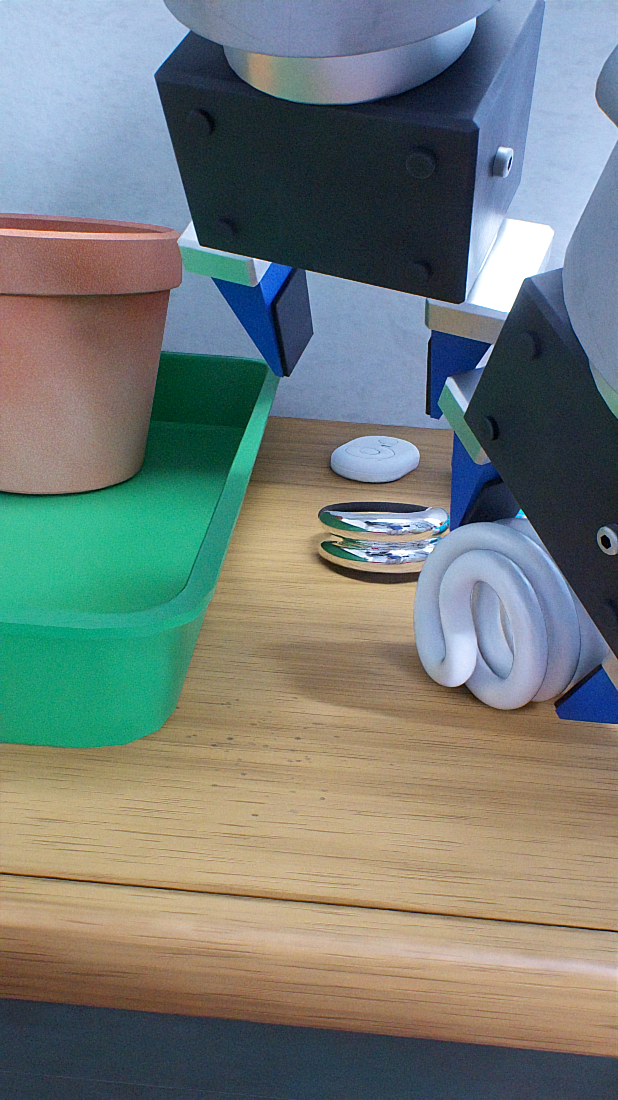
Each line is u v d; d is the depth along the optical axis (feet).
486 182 0.589
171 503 1.247
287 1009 0.578
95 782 0.680
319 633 0.931
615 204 0.406
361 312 1.698
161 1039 0.658
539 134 1.551
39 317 1.089
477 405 0.650
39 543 1.084
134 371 1.216
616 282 0.411
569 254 0.469
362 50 0.475
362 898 0.587
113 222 1.377
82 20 1.520
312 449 1.579
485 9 0.485
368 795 0.687
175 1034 0.654
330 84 0.529
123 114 1.577
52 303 1.085
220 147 0.615
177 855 0.613
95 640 0.644
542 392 0.567
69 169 1.621
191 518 1.198
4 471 1.208
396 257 0.633
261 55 0.532
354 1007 0.574
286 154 0.596
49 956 0.570
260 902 0.579
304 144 0.582
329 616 0.969
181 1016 0.646
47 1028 0.660
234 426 1.620
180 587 0.994
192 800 0.668
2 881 0.580
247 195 0.643
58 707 0.681
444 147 0.539
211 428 1.620
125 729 0.702
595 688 0.692
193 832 0.635
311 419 1.781
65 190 1.637
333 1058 0.655
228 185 0.643
